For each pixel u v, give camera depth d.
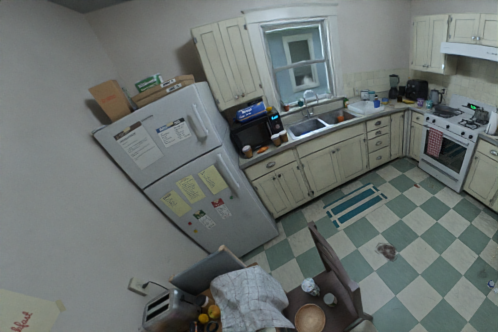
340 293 0.997
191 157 0.850
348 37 1.722
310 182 1.947
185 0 0.572
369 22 1.730
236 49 0.952
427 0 1.631
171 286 0.655
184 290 0.580
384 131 2.254
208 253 1.278
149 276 0.523
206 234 1.170
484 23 1.172
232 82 1.081
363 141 2.127
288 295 0.964
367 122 2.001
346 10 1.483
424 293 1.383
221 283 0.629
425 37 1.749
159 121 0.595
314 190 2.047
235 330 0.535
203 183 0.992
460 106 2.159
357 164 2.289
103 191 0.375
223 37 0.825
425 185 2.406
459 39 1.465
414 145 2.569
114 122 0.395
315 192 2.073
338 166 2.095
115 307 0.272
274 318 0.623
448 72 1.892
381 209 2.107
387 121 2.187
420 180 2.486
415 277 1.496
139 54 0.547
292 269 1.539
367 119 1.943
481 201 2.108
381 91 2.517
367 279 1.494
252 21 1.024
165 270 0.665
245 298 0.593
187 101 0.674
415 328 1.173
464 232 1.826
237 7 0.871
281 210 1.877
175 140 0.719
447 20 1.420
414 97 2.350
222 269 0.713
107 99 0.356
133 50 0.500
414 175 2.571
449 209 2.079
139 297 0.406
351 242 1.782
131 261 0.443
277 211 1.845
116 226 0.414
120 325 0.259
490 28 1.167
